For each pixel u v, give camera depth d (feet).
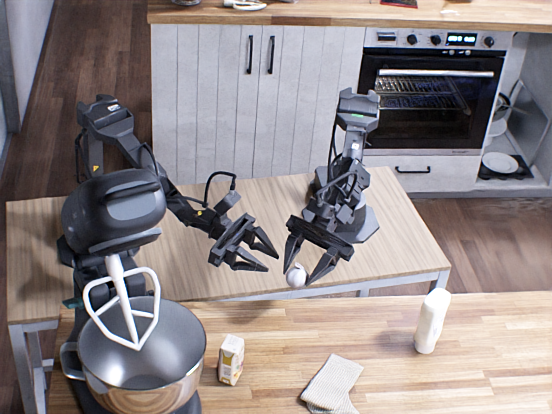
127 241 4.665
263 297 6.732
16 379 9.006
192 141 10.973
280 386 5.328
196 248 7.032
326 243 5.457
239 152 11.163
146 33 16.100
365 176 5.812
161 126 10.776
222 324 5.741
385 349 5.650
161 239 7.096
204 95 10.562
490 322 5.927
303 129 11.046
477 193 12.324
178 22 9.846
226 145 11.071
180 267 6.825
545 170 12.290
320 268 5.388
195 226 5.764
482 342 5.760
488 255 11.296
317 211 5.244
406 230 7.424
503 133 13.337
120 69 14.849
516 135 13.081
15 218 7.189
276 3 10.239
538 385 5.465
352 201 5.622
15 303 6.355
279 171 11.430
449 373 5.508
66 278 6.623
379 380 5.422
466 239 11.549
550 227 11.907
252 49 10.103
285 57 10.350
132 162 5.838
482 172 12.324
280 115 10.872
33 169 12.202
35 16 14.524
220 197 7.634
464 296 6.134
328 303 5.981
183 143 10.976
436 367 5.545
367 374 5.458
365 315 5.906
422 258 7.124
